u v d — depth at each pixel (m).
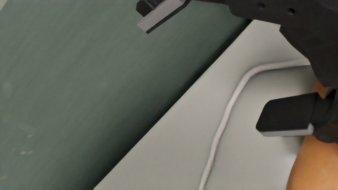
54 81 0.225
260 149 0.238
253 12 0.081
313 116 0.132
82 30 0.210
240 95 0.260
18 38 0.179
